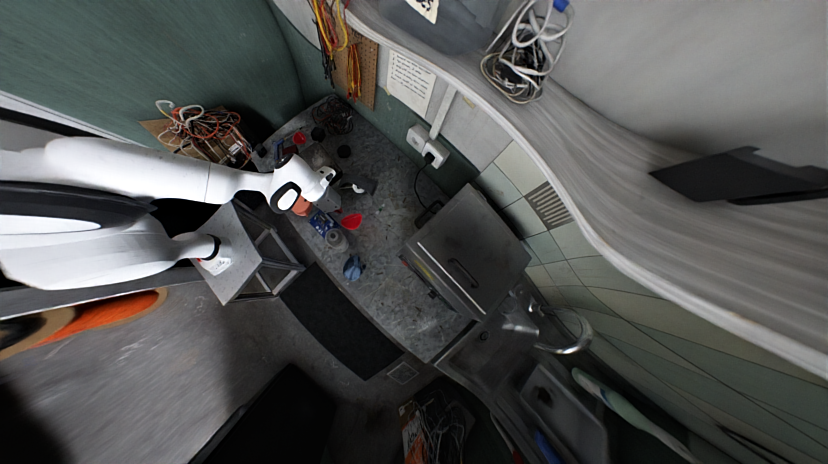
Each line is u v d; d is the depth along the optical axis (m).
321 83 1.084
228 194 0.439
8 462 1.245
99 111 0.870
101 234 0.444
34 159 0.323
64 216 0.321
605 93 0.278
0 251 0.466
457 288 0.580
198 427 1.258
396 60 0.565
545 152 0.245
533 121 0.258
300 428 0.999
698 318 0.434
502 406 0.752
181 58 0.848
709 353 0.485
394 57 0.558
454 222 0.613
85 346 1.330
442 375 1.520
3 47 0.772
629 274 0.234
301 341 1.472
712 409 0.620
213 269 0.786
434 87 0.567
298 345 1.457
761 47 0.237
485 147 0.602
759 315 0.216
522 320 0.953
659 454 0.764
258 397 0.939
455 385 1.496
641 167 0.265
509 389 0.774
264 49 0.960
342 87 0.926
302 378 1.290
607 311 0.562
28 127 0.345
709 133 0.268
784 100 0.248
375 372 1.477
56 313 1.186
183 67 0.862
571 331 0.797
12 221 0.313
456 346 0.810
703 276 0.224
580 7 0.259
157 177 0.333
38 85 0.816
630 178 0.258
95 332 1.345
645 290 0.442
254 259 0.862
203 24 0.830
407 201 0.960
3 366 1.315
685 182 0.251
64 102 0.843
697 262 0.228
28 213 0.311
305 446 0.978
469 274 0.542
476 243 0.606
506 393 0.768
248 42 0.911
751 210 0.253
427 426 1.035
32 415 1.274
